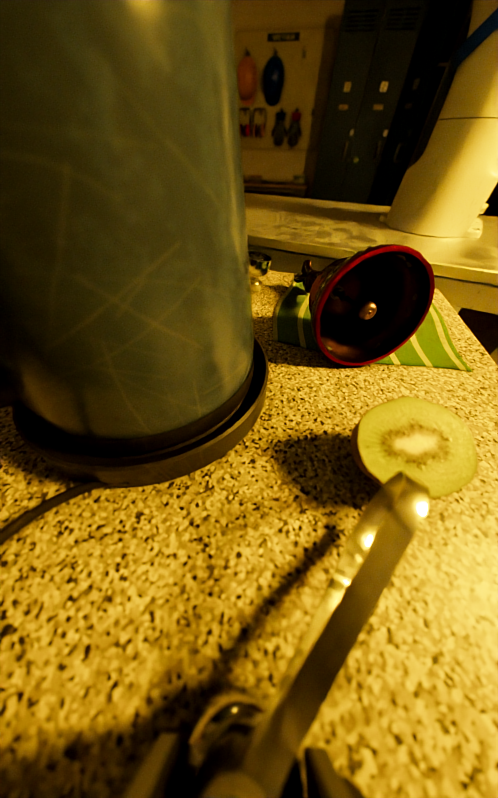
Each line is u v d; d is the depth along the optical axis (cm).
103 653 9.4
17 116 5.2
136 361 9.6
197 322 10.0
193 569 11.4
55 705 8.6
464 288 34.2
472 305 35.0
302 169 280.7
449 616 10.4
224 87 7.5
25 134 5.4
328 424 17.4
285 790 6.4
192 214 7.9
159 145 6.5
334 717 8.5
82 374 9.4
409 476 9.2
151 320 8.9
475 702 8.8
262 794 5.7
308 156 272.0
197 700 8.7
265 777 6.0
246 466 15.0
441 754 8.0
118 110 5.7
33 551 11.7
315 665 6.9
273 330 25.7
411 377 21.1
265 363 18.5
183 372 10.9
